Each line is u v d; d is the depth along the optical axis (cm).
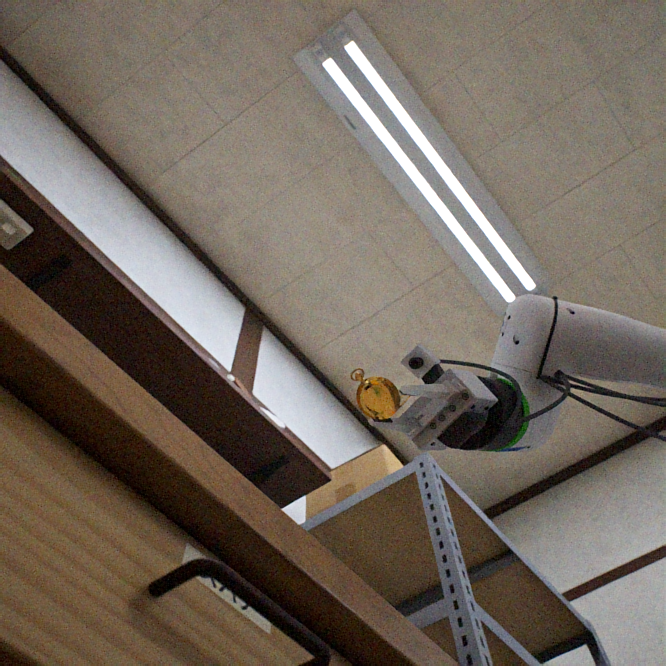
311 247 252.9
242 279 258.0
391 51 222.4
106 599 32.1
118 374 39.5
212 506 40.0
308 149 236.3
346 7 216.1
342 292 261.6
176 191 241.8
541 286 257.4
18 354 35.0
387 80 221.9
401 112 222.9
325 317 266.4
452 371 78.9
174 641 34.0
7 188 127.8
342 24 213.8
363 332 269.9
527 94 229.9
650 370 91.0
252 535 41.2
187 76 224.2
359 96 223.9
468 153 238.5
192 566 34.1
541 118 233.6
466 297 264.1
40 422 36.0
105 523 35.2
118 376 39.4
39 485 33.1
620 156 240.4
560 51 223.9
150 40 218.9
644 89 230.2
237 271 256.4
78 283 137.1
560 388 88.5
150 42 219.2
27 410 35.7
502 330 95.3
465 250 249.9
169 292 209.0
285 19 217.2
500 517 306.4
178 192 241.9
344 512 165.4
